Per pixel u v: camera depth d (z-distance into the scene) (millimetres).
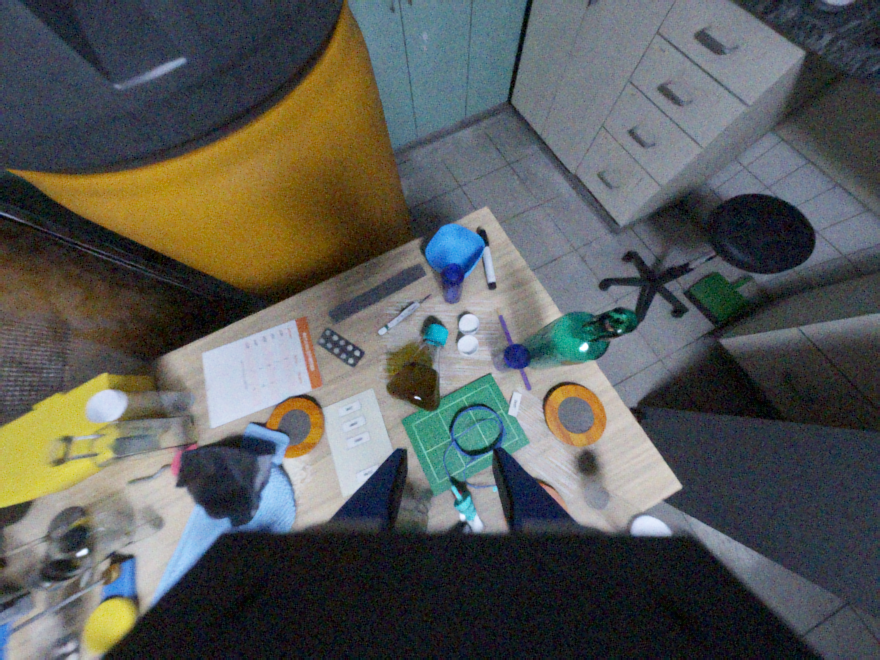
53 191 482
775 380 1022
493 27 1240
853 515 518
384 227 921
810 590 991
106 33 307
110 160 392
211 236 572
